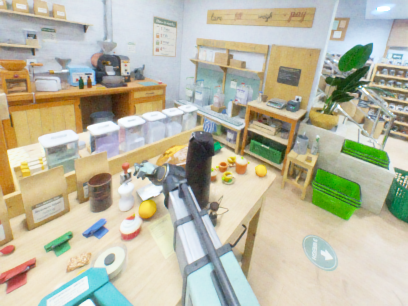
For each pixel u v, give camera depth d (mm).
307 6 2436
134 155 962
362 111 3531
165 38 3644
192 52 3839
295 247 1539
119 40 2990
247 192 900
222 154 1196
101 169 751
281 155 2484
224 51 3343
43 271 510
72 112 2180
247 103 2600
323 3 2323
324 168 2267
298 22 2511
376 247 1635
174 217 447
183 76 4108
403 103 4427
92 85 2470
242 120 2988
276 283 1277
